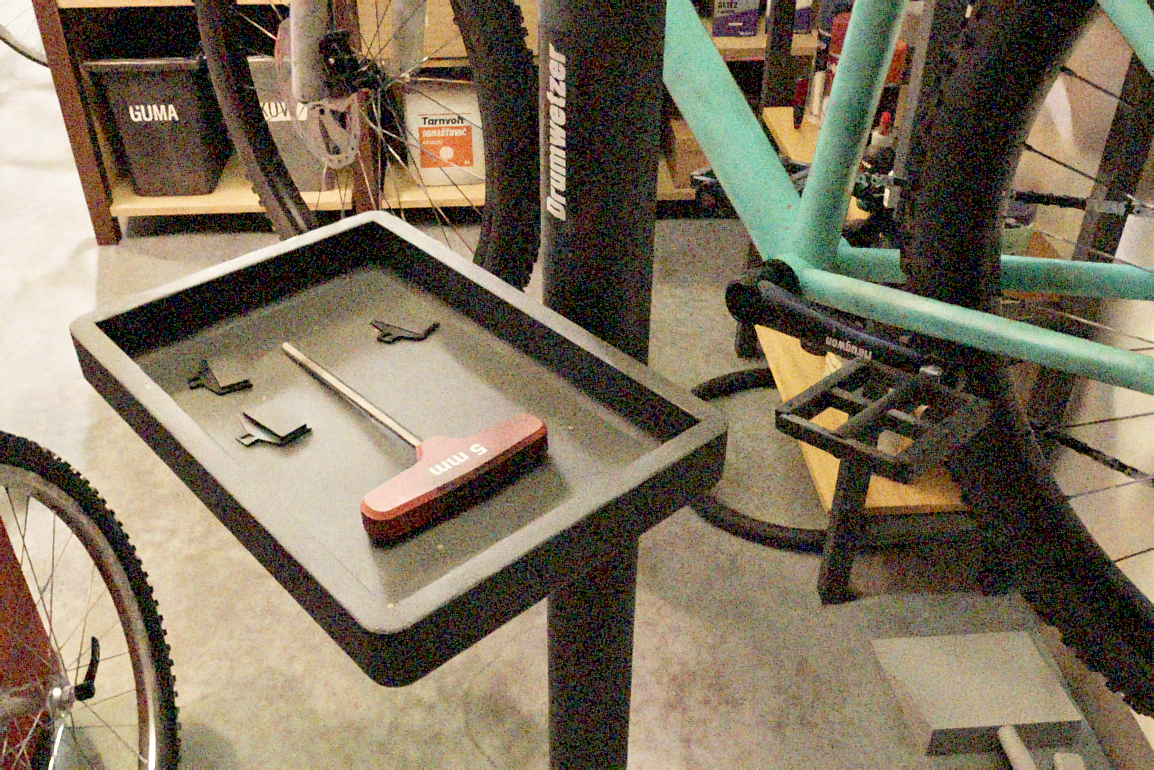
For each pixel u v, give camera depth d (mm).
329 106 1286
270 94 2439
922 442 655
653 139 543
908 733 1493
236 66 1508
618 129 525
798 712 1520
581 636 728
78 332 547
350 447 522
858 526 1589
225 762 1448
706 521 1829
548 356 566
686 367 2187
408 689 1546
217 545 1774
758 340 2267
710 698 1538
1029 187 1617
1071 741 1470
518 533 434
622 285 577
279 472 507
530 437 504
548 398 555
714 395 2093
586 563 458
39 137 3067
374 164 2547
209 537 1789
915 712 1482
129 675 1562
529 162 1100
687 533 1805
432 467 485
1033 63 673
